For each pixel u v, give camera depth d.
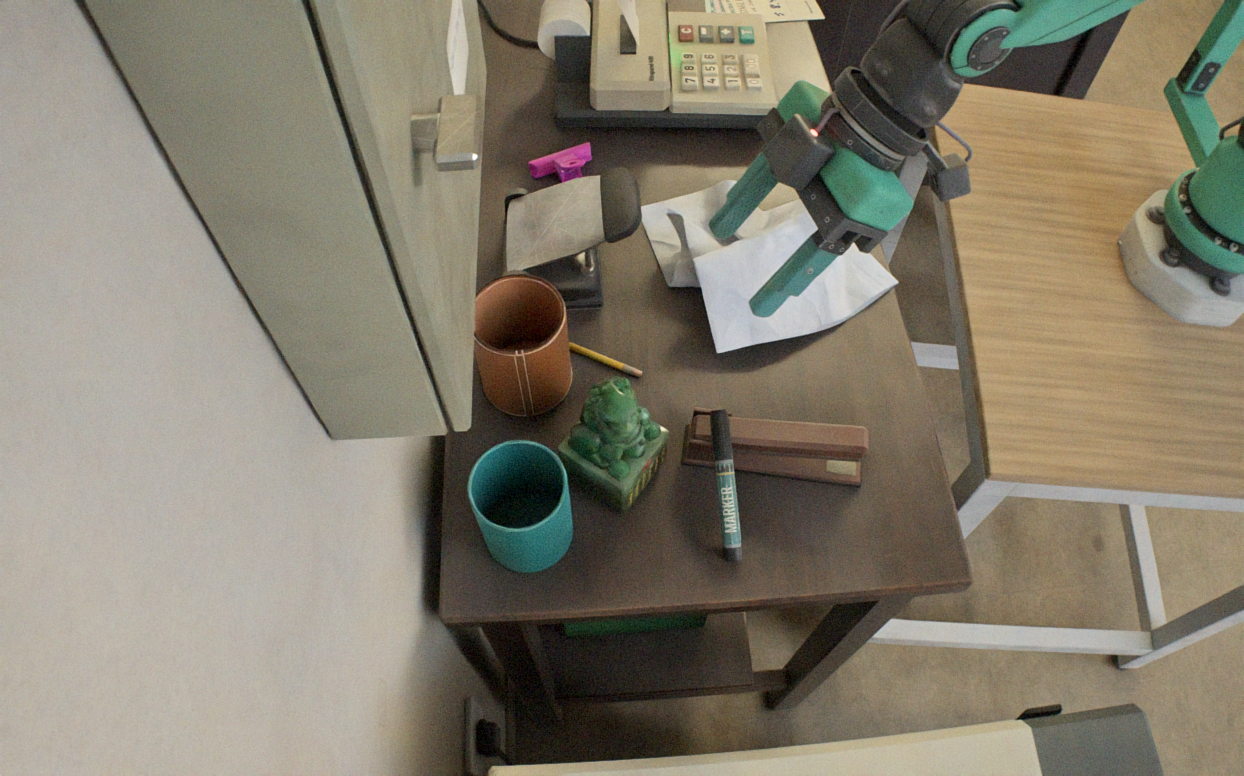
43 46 0.222
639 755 1.325
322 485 0.480
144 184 0.284
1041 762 0.529
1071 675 1.376
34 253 0.219
